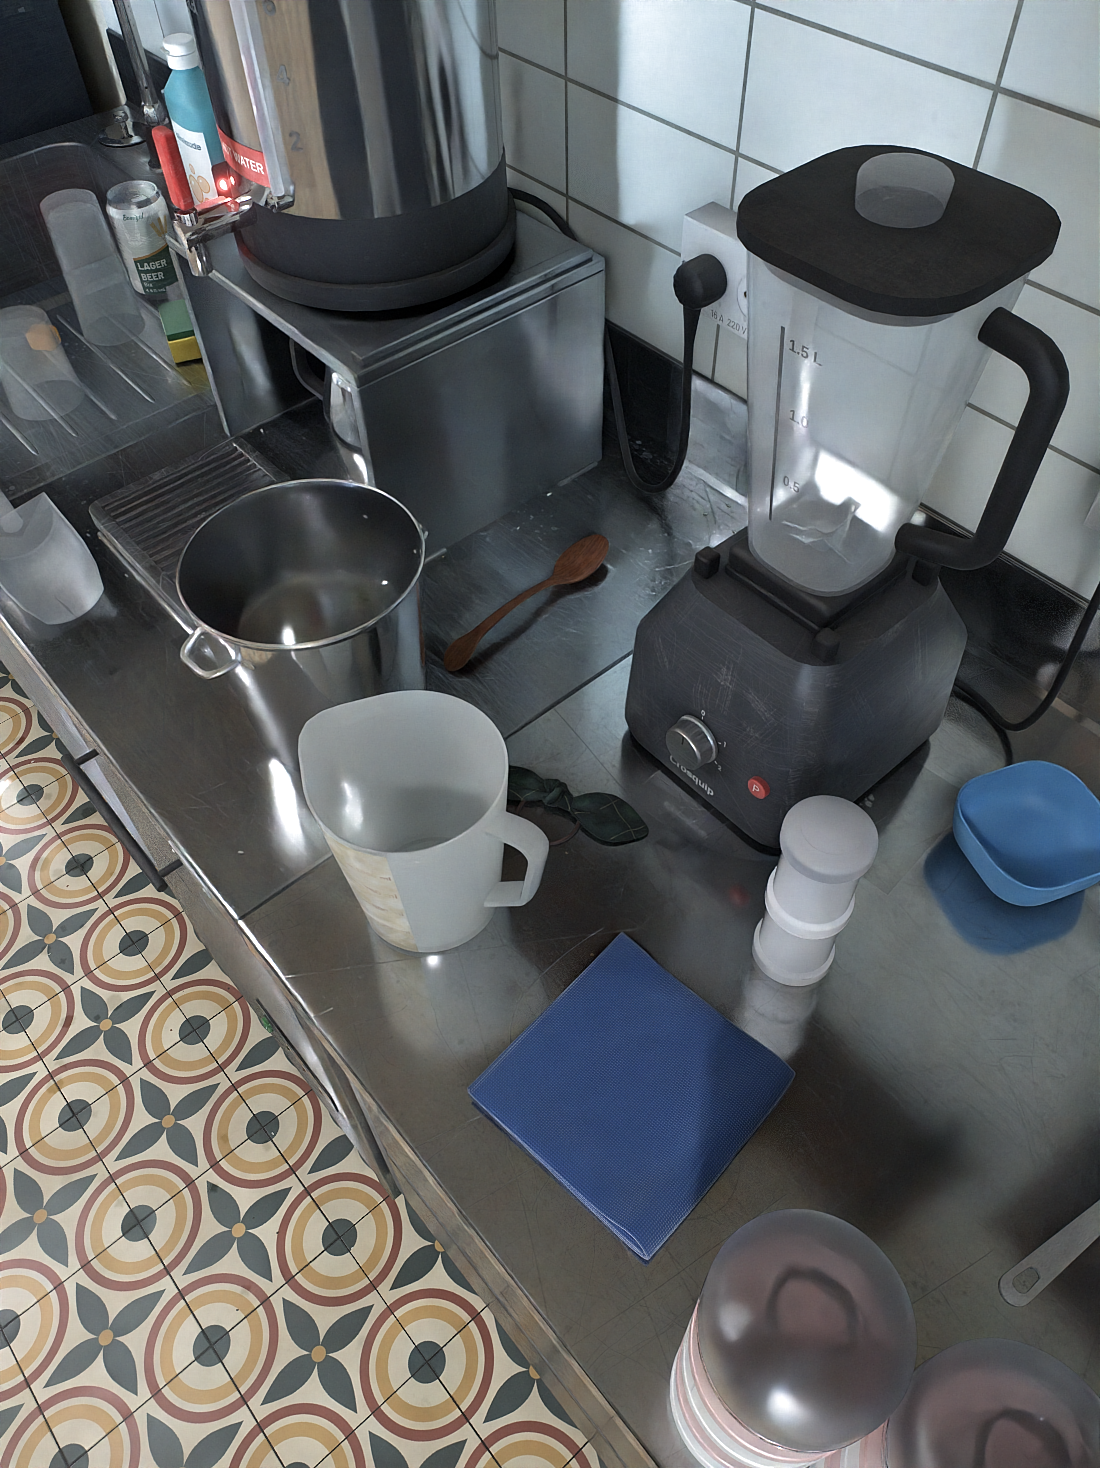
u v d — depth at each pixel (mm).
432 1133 672
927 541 634
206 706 892
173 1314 1426
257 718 805
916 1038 703
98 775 1575
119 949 1760
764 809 755
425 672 849
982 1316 603
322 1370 1382
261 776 846
